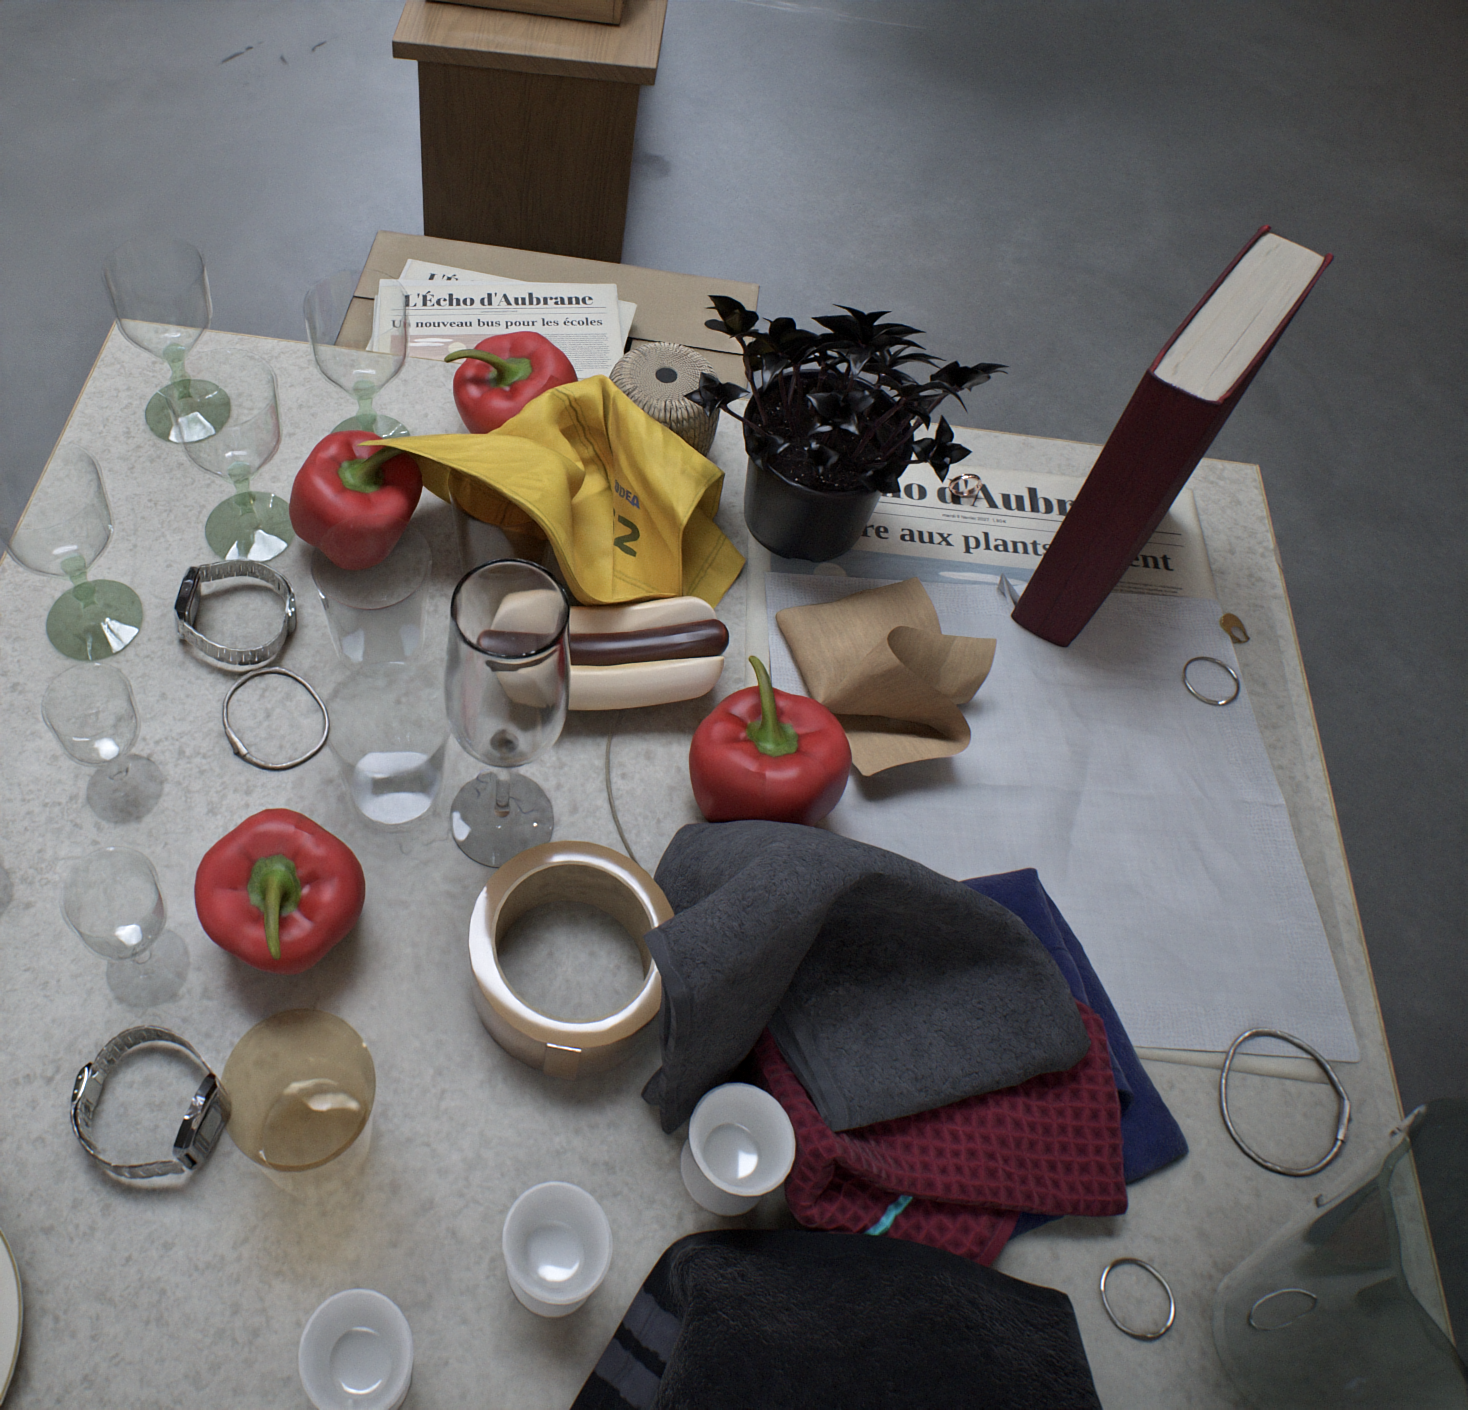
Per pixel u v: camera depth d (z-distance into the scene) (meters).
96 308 2.076
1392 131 2.342
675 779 0.791
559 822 0.775
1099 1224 0.650
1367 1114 0.680
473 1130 0.675
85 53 2.476
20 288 2.102
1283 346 2.030
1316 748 0.804
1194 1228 0.649
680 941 0.594
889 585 0.850
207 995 0.715
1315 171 2.277
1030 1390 0.567
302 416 0.961
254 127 2.346
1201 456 0.807
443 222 2.087
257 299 2.088
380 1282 0.635
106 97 2.397
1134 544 0.768
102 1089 0.687
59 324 2.055
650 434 0.846
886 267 2.133
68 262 2.138
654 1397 0.583
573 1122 0.678
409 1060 0.695
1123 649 0.844
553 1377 0.612
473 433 0.924
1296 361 2.011
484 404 0.887
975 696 0.823
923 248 2.160
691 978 0.587
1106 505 0.749
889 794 0.783
